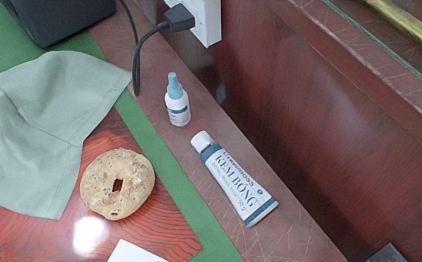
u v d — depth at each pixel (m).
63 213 0.470
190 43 0.654
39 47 0.629
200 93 0.568
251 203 0.464
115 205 0.448
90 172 0.465
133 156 0.474
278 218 0.461
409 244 0.382
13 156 0.485
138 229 0.457
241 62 0.513
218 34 0.499
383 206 0.388
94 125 0.536
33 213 0.468
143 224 0.460
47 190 0.479
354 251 0.500
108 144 0.522
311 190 0.522
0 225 0.463
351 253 0.511
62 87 0.575
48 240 0.452
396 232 0.391
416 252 0.378
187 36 0.650
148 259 0.417
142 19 0.659
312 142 0.452
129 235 0.453
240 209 0.461
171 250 0.442
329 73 0.356
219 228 0.456
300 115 0.444
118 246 0.425
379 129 0.334
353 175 0.409
